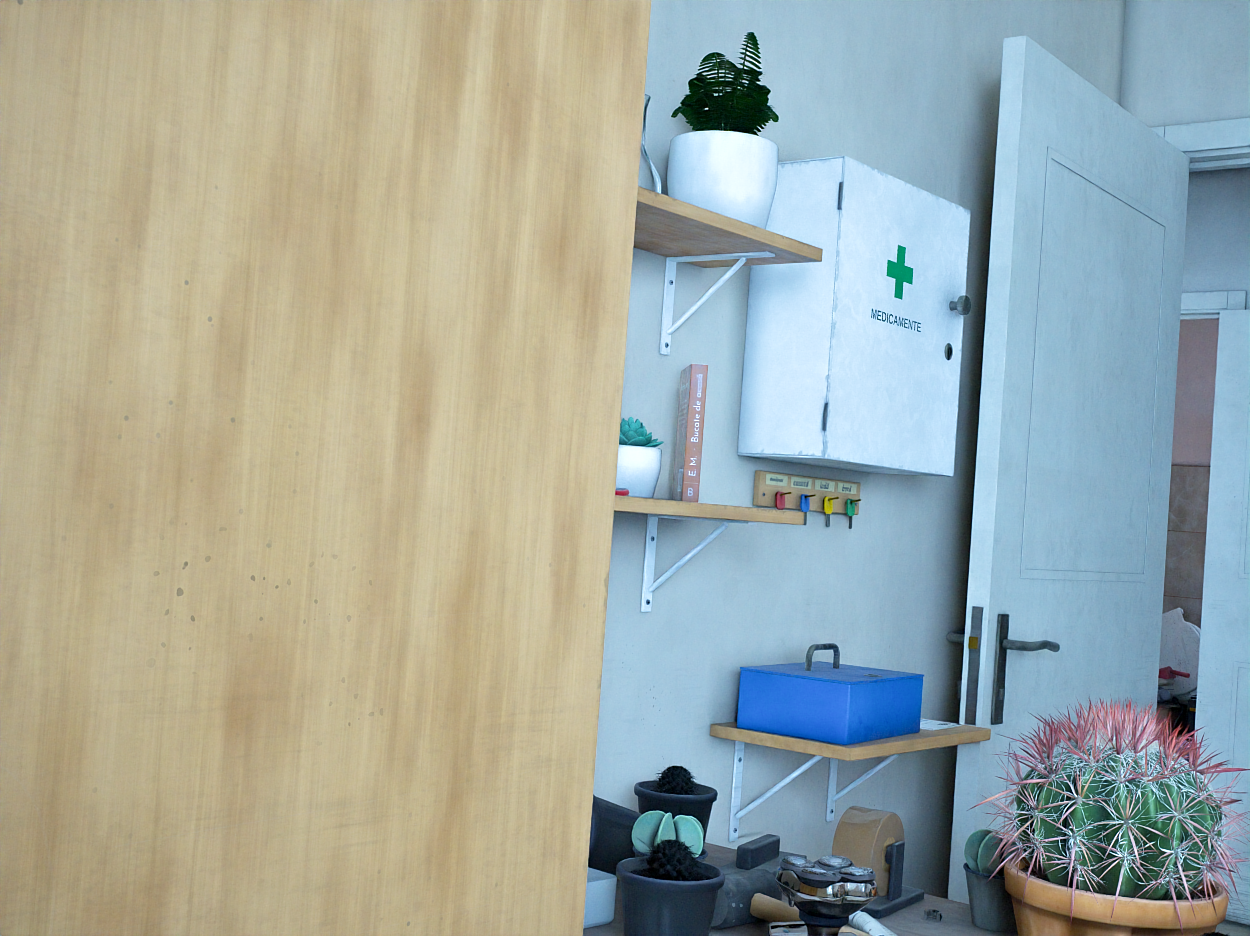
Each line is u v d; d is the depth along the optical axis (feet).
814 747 7.100
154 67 2.769
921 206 7.902
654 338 7.036
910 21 8.767
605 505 3.796
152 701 2.811
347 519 3.156
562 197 3.634
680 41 7.111
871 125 8.471
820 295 7.339
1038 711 8.953
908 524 8.951
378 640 3.233
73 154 2.651
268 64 2.963
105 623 2.730
